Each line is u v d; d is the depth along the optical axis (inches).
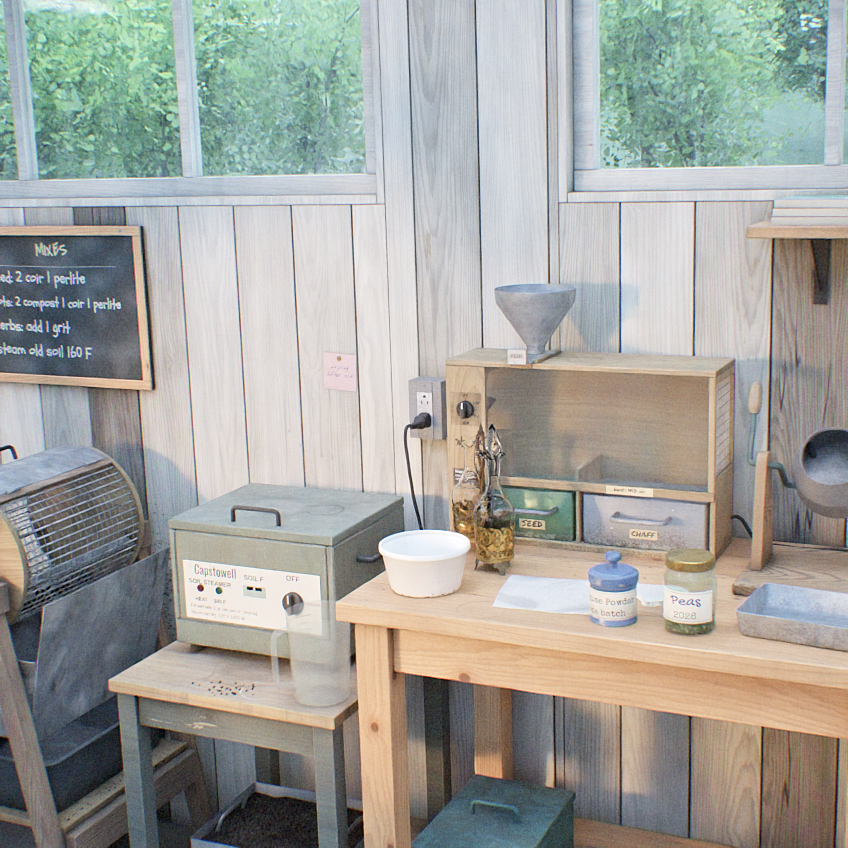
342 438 113.98
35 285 123.84
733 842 106.41
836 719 78.16
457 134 104.25
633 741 108.29
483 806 102.02
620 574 82.65
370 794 92.02
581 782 111.00
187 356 119.00
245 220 113.69
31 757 105.25
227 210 114.23
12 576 104.89
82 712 112.84
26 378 126.15
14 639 121.78
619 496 101.63
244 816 111.34
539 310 96.53
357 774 120.25
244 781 125.79
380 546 90.35
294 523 101.99
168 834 128.34
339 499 108.33
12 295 125.21
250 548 101.55
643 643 80.59
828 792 102.34
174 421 120.91
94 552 114.19
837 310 95.02
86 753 111.13
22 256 123.80
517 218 103.57
